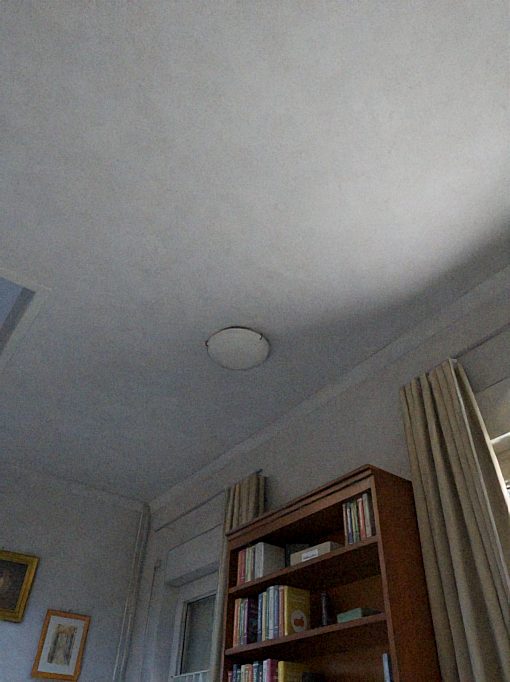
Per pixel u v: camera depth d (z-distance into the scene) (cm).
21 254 221.9
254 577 236.5
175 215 204.2
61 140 181.0
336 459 267.1
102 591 375.0
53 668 332.5
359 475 201.6
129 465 373.5
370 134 176.2
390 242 211.5
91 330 259.3
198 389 296.7
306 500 221.5
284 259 220.1
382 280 227.8
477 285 228.2
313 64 159.4
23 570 349.5
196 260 221.8
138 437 341.6
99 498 407.9
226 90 166.2
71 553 375.6
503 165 183.8
